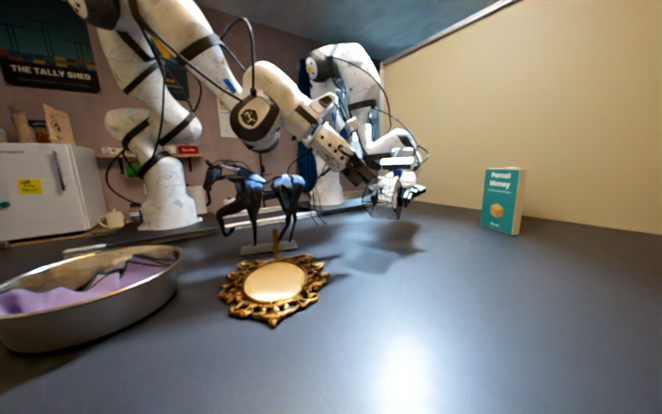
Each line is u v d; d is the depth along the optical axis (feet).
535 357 0.856
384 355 0.881
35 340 0.890
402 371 0.812
